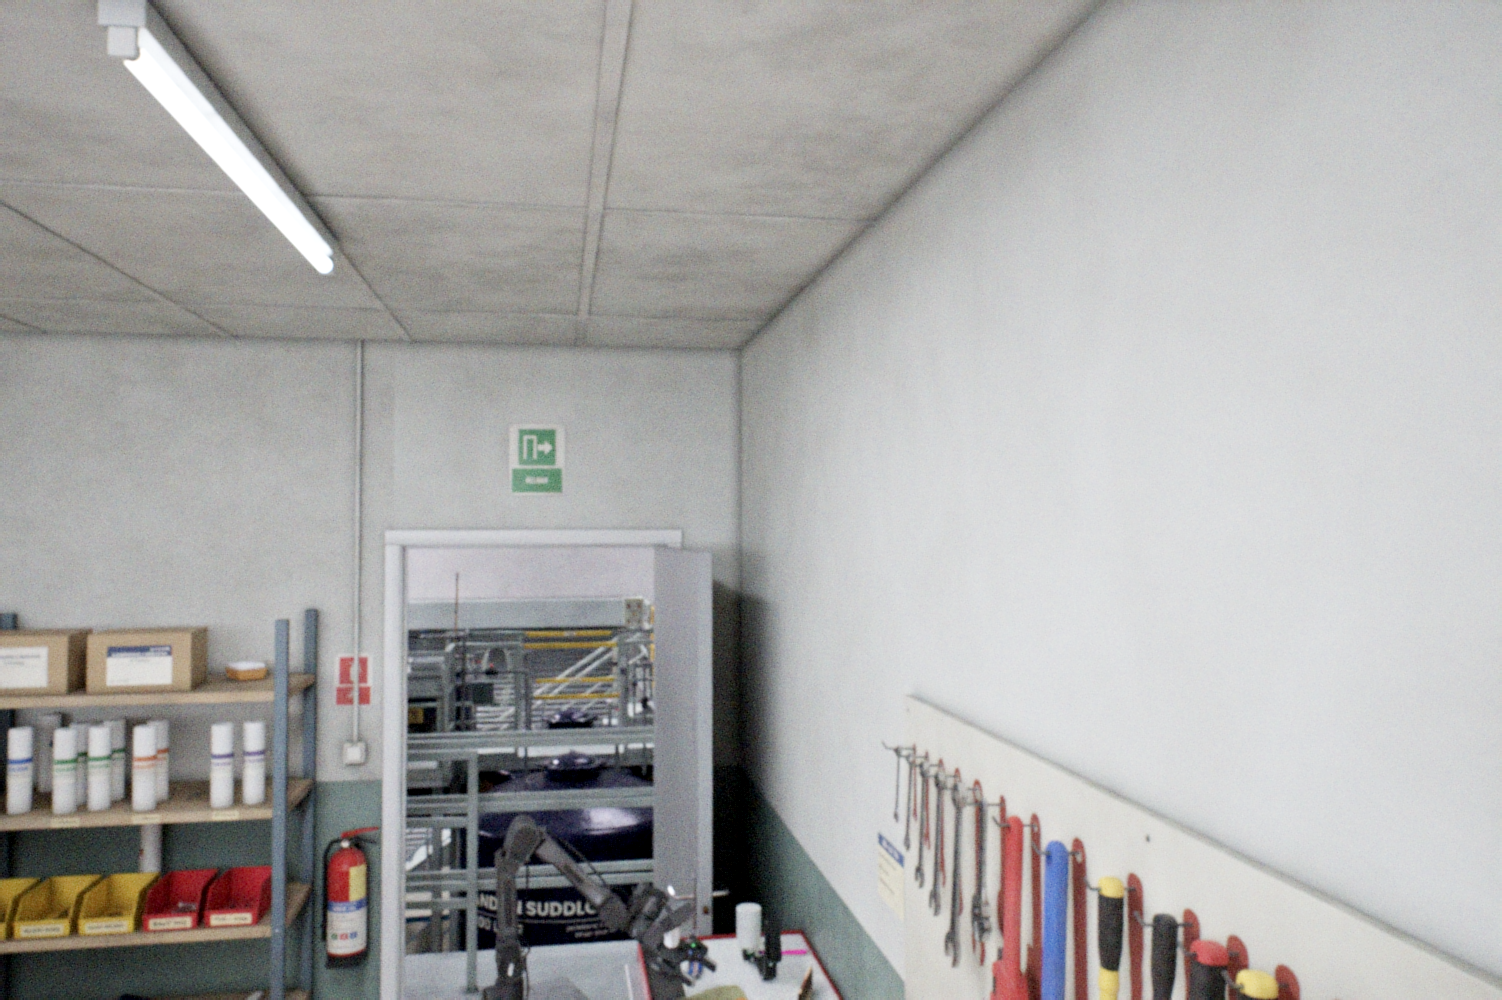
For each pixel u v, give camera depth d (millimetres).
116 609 3789
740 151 1951
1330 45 986
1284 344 1047
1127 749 1332
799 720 3140
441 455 3989
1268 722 1068
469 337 3900
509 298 3225
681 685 3469
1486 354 819
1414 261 888
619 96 1699
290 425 3904
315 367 3925
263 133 1858
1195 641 1191
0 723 3682
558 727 11209
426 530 3958
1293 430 1033
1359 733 947
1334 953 947
